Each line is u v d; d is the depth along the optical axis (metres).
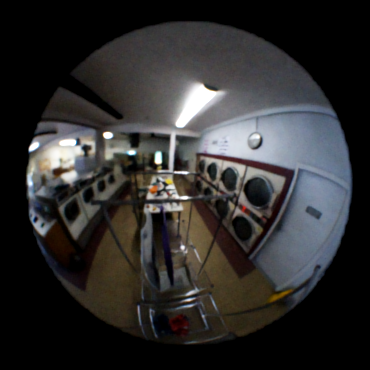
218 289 0.982
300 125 0.667
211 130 3.107
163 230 0.418
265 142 1.317
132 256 1.394
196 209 3.284
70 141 4.078
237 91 0.944
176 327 0.243
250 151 1.667
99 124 2.312
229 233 2.263
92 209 1.783
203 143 3.788
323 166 0.458
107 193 2.662
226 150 2.407
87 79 0.337
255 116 1.378
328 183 0.413
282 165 1.070
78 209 1.229
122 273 1.015
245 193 1.756
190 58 0.490
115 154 5.178
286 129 0.902
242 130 1.798
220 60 0.465
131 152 7.529
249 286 0.930
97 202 0.341
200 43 0.275
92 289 0.458
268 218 1.268
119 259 1.244
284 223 1.036
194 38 0.214
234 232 1.994
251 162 1.627
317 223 0.513
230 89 0.943
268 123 1.181
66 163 4.851
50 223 0.447
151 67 0.592
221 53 0.365
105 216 0.375
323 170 0.460
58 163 3.758
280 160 1.095
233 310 0.578
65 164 4.731
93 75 0.341
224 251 1.739
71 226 0.958
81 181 1.421
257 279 1.016
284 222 1.039
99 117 1.770
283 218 1.068
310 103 0.345
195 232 2.265
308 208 0.694
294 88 0.355
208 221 2.714
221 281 1.117
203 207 3.446
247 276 1.129
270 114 1.085
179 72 0.725
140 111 1.941
